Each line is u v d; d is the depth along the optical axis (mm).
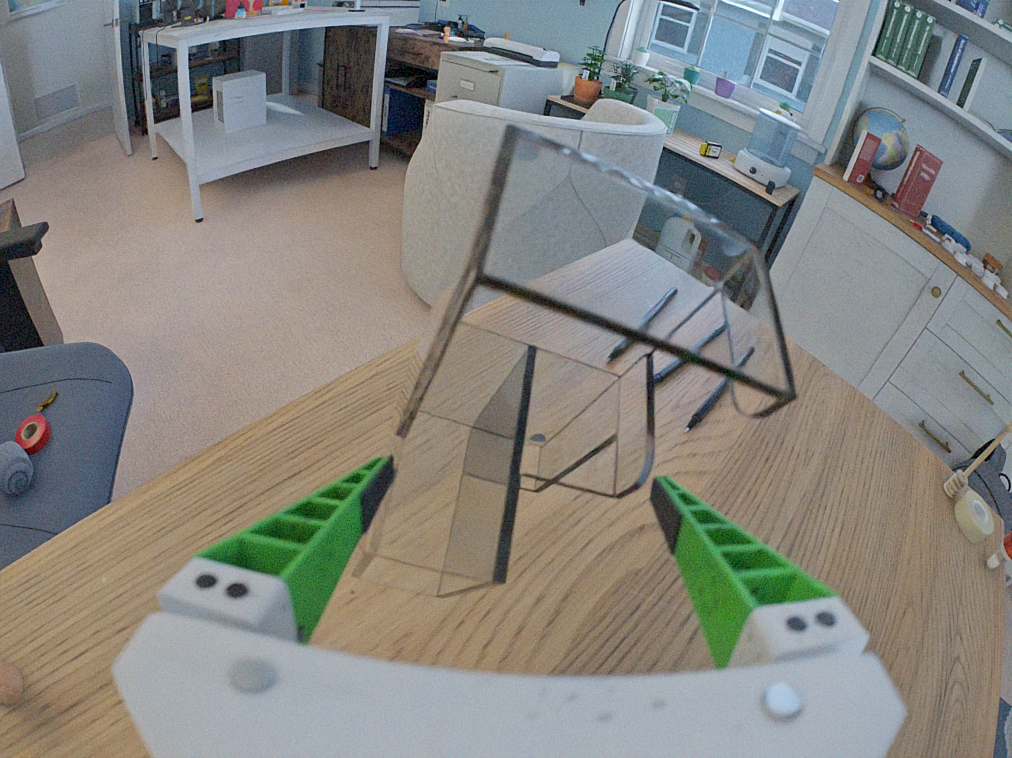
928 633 240
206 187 2119
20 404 548
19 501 437
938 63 917
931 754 166
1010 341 860
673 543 114
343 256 1794
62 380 599
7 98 1702
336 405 330
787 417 396
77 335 1269
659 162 1966
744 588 76
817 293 1335
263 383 1288
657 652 236
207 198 2032
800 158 1506
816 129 1402
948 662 218
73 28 2557
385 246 1884
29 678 140
